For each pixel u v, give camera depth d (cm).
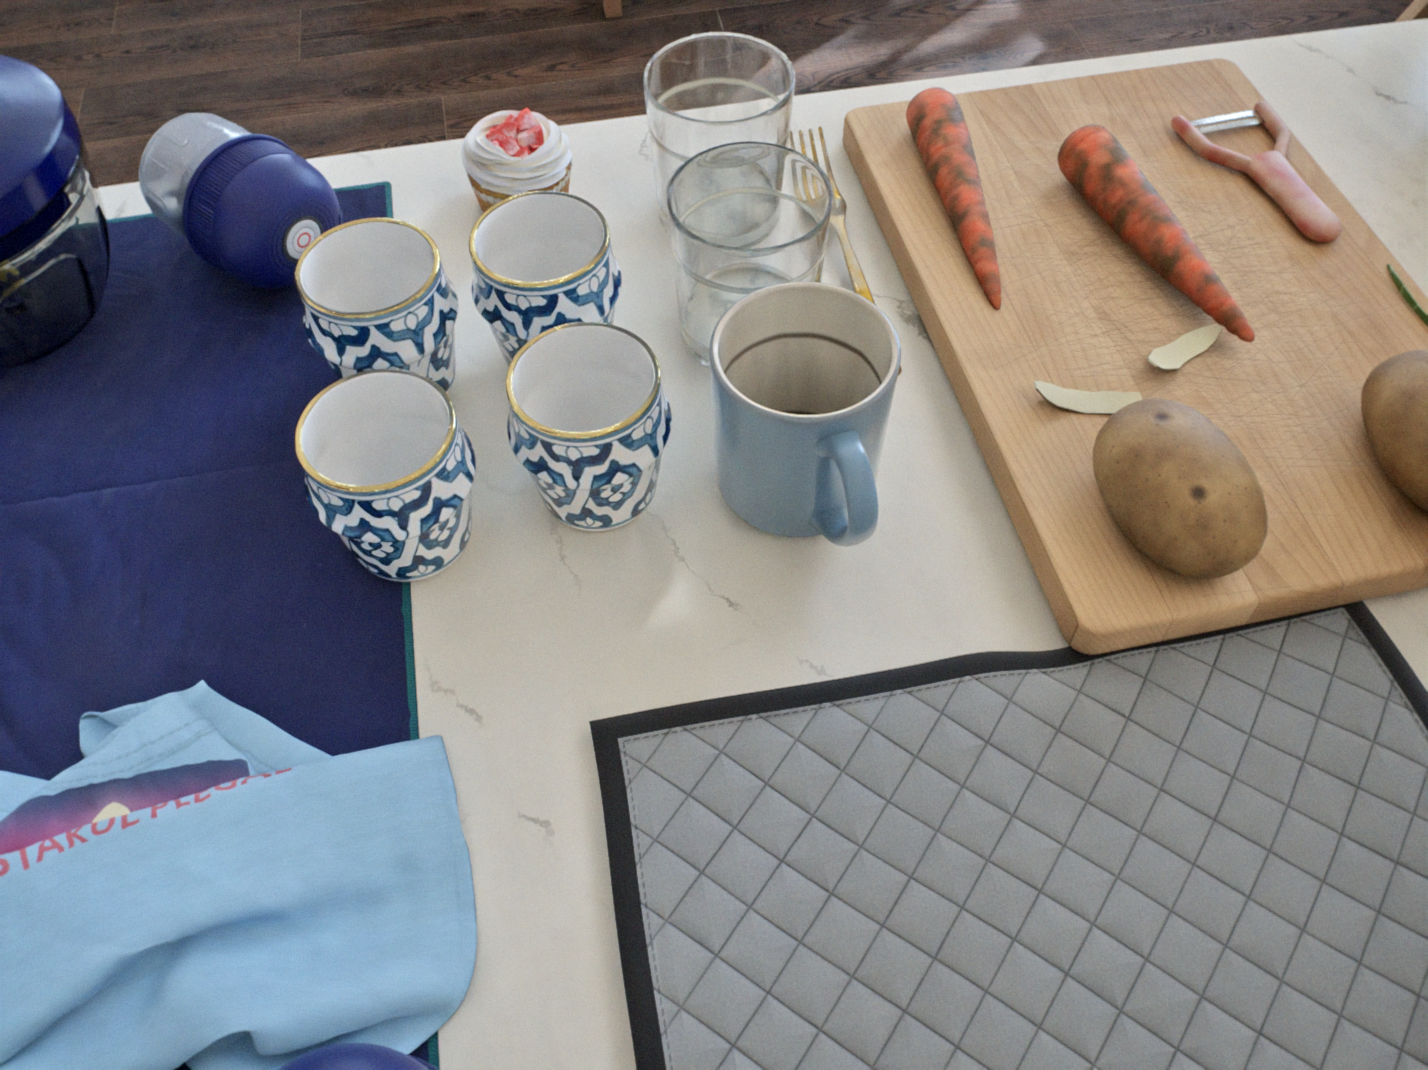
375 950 46.7
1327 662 53.8
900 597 57.1
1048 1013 45.6
